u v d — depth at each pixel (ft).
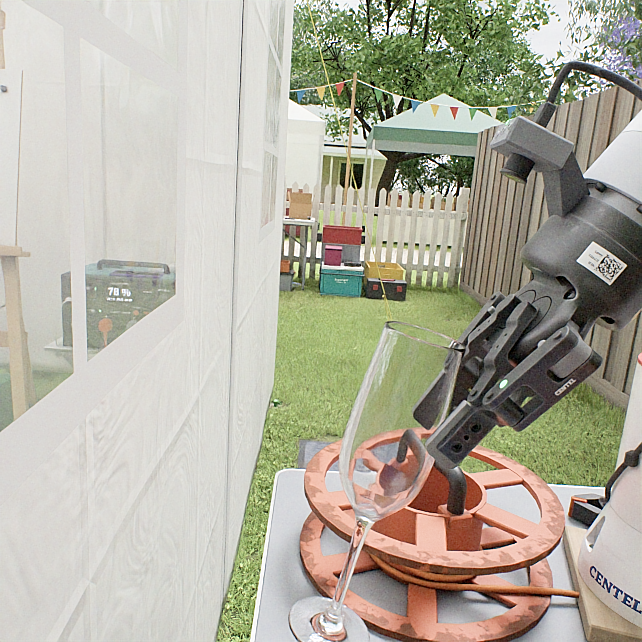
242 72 3.498
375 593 1.711
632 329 9.455
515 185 15.595
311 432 8.343
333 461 2.006
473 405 1.072
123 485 1.705
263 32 4.447
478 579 1.773
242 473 5.023
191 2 2.105
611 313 1.031
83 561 1.408
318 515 1.674
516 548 1.560
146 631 2.098
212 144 2.685
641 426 1.598
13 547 1.044
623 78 1.047
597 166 1.081
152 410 1.967
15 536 1.049
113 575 1.665
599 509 2.133
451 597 1.717
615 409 9.763
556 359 0.949
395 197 20.076
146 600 2.067
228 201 3.303
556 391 0.968
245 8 3.433
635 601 1.576
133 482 1.806
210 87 2.549
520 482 1.942
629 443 1.648
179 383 2.327
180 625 2.665
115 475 1.622
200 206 2.500
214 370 3.179
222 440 3.681
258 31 4.116
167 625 2.413
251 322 4.971
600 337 10.476
